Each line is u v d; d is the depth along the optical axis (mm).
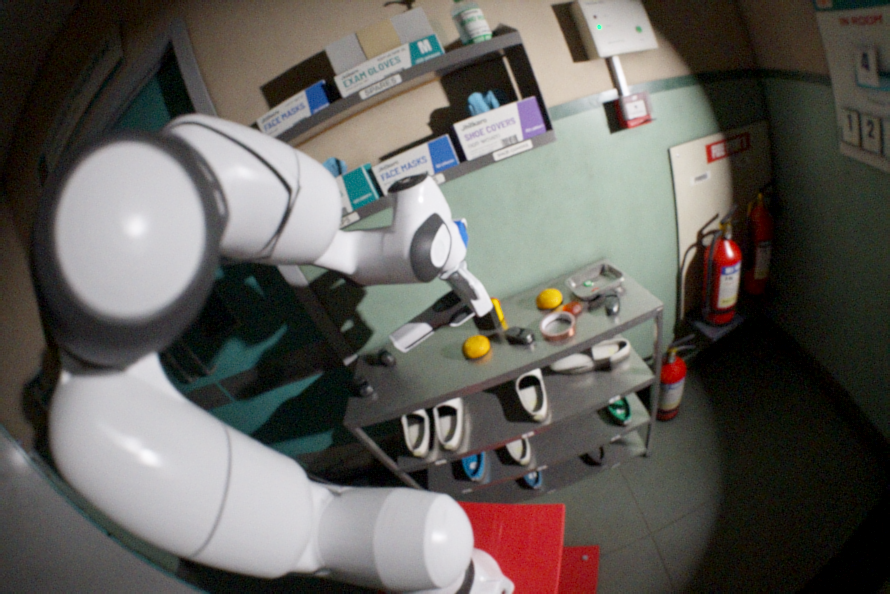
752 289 933
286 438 1344
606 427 951
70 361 75
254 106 661
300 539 152
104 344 64
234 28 543
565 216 874
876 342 346
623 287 785
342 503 243
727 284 846
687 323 1102
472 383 722
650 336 1129
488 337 847
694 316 1051
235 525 117
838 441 448
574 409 827
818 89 380
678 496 828
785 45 420
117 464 72
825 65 285
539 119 623
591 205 864
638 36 587
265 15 545
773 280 1027
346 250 453
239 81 621
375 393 820
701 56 649
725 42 609
